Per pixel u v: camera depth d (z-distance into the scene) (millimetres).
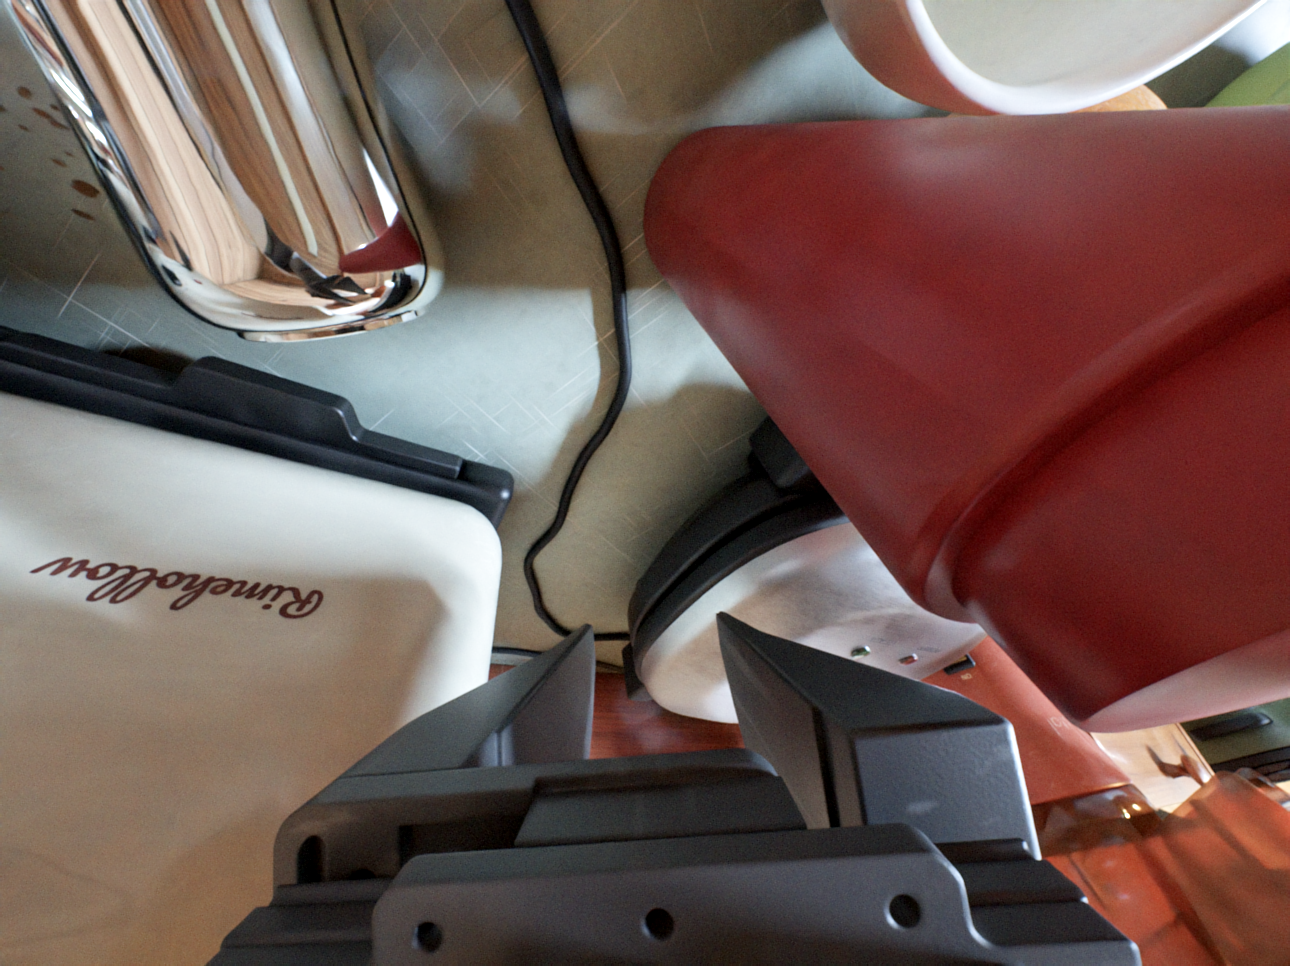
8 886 68
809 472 182
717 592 197
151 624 100
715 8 120
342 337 167
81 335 153
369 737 105
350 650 117
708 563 204
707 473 251
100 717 86
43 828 73
